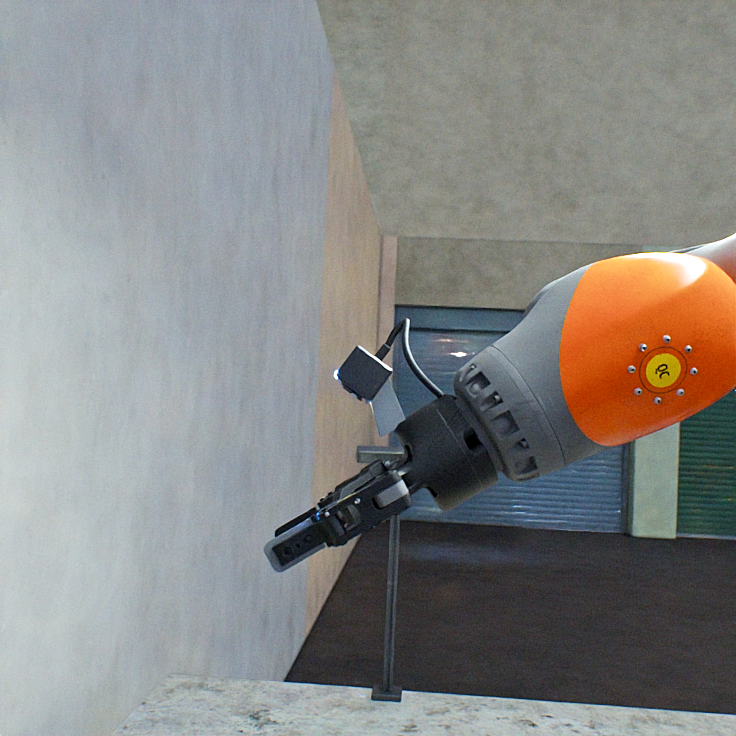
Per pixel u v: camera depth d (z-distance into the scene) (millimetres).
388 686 1689
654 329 553
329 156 5044
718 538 10016
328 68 4825
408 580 6780
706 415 10066
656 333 553
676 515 10035
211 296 2505
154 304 1996
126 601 1897
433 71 10193
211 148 2432
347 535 541
